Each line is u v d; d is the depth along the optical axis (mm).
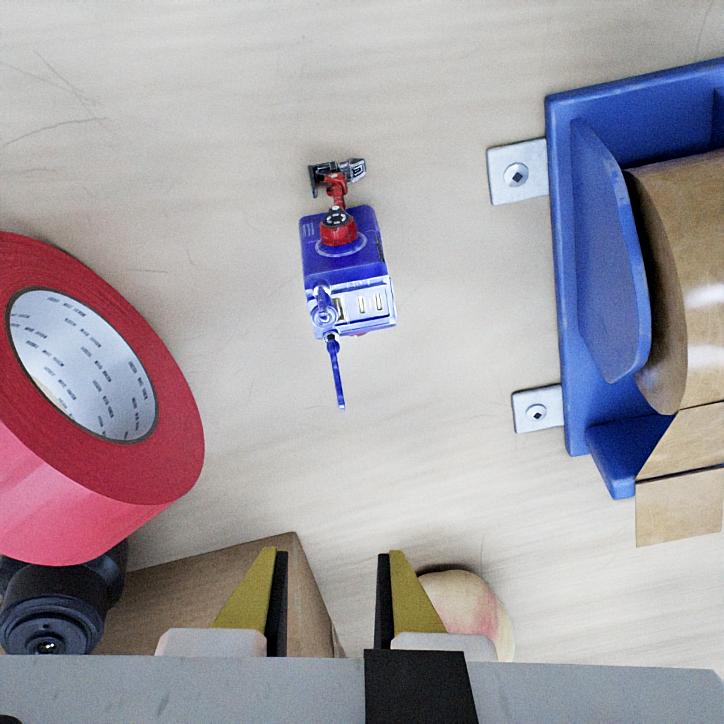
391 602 149
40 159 420
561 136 429
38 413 354
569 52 419
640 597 646
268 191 441
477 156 443
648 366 418
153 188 433
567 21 411
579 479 574
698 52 427
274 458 536
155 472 395
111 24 390
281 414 518
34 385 362
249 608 144
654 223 369
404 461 549
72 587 478
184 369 494
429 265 474
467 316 495
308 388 510
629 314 391
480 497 574
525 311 497
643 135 434
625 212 377
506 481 568
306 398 514
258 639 130
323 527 573
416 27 405
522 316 499
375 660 112
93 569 496
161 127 417
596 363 468
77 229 441
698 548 623
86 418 448
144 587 561
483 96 426
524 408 531
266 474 543
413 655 113
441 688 107
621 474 497
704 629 674
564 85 428
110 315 442
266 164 433
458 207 457
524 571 618
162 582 561
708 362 365
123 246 449
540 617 647
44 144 416
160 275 460
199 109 415
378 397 519
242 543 573
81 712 103
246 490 548
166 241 450
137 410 433
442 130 433
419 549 594
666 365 391
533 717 105
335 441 534
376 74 415
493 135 438
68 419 367
